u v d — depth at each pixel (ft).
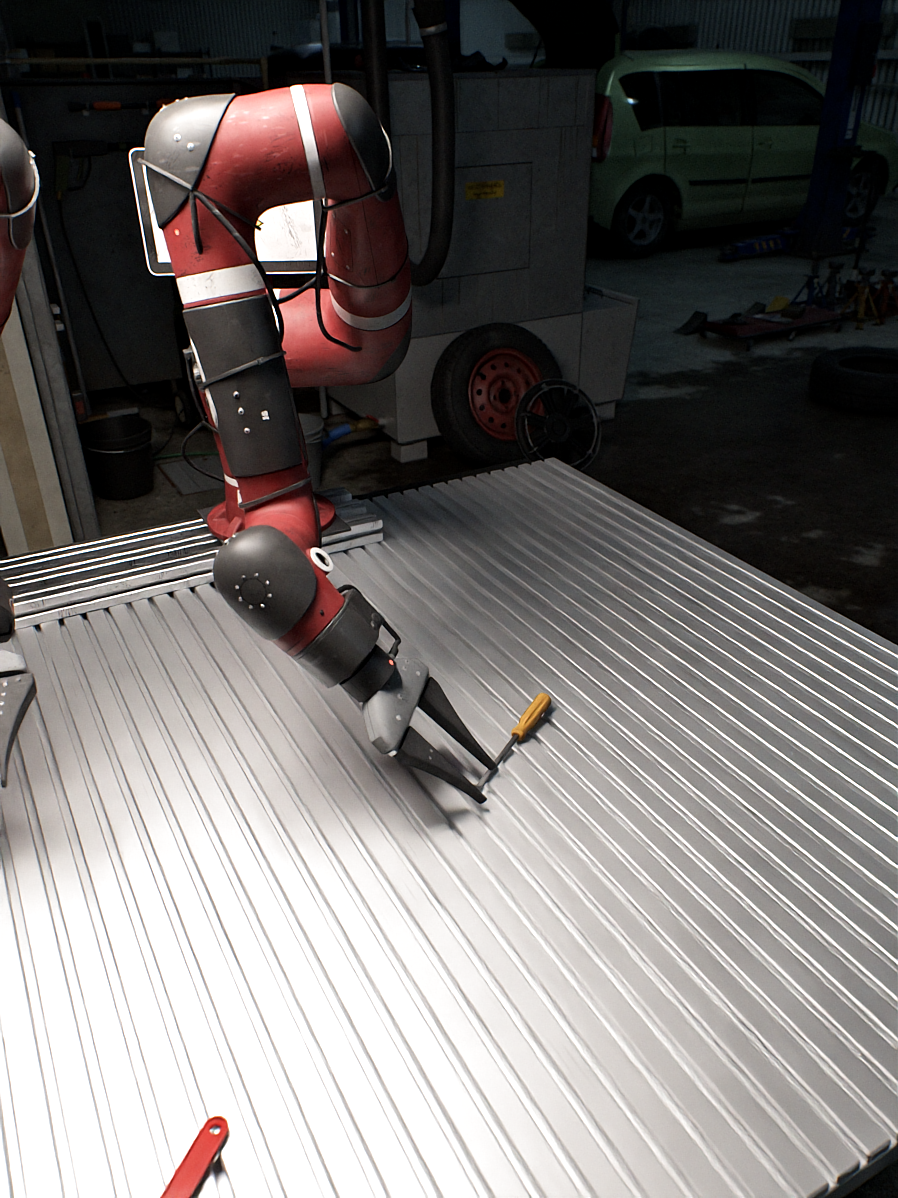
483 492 5.920
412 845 3.257
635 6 44.626
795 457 13.239
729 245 27.876
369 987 2.811
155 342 15.087
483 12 54.917
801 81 26.952
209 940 2.919
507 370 12.514
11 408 9.949
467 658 4.270
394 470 13.006
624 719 3.863
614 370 14.194
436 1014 2.684
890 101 35.039
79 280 14.068
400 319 4.147
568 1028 2.680
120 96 13.471
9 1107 2.515
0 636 3.298
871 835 3.282
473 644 4.372
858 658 4.238
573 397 12.830
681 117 25.300
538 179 12.263
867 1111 2.471
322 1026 2.657
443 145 10.047
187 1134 2.402
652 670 4.170
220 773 3.618
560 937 2.912
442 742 3.745
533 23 26.555
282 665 4.237
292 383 4.464
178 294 13.725
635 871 3.178
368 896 3.062
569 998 2.725
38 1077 2.543
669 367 17.148
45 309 9.951
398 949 2.879
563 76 11.844
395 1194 2.270
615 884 3.103
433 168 10.213
